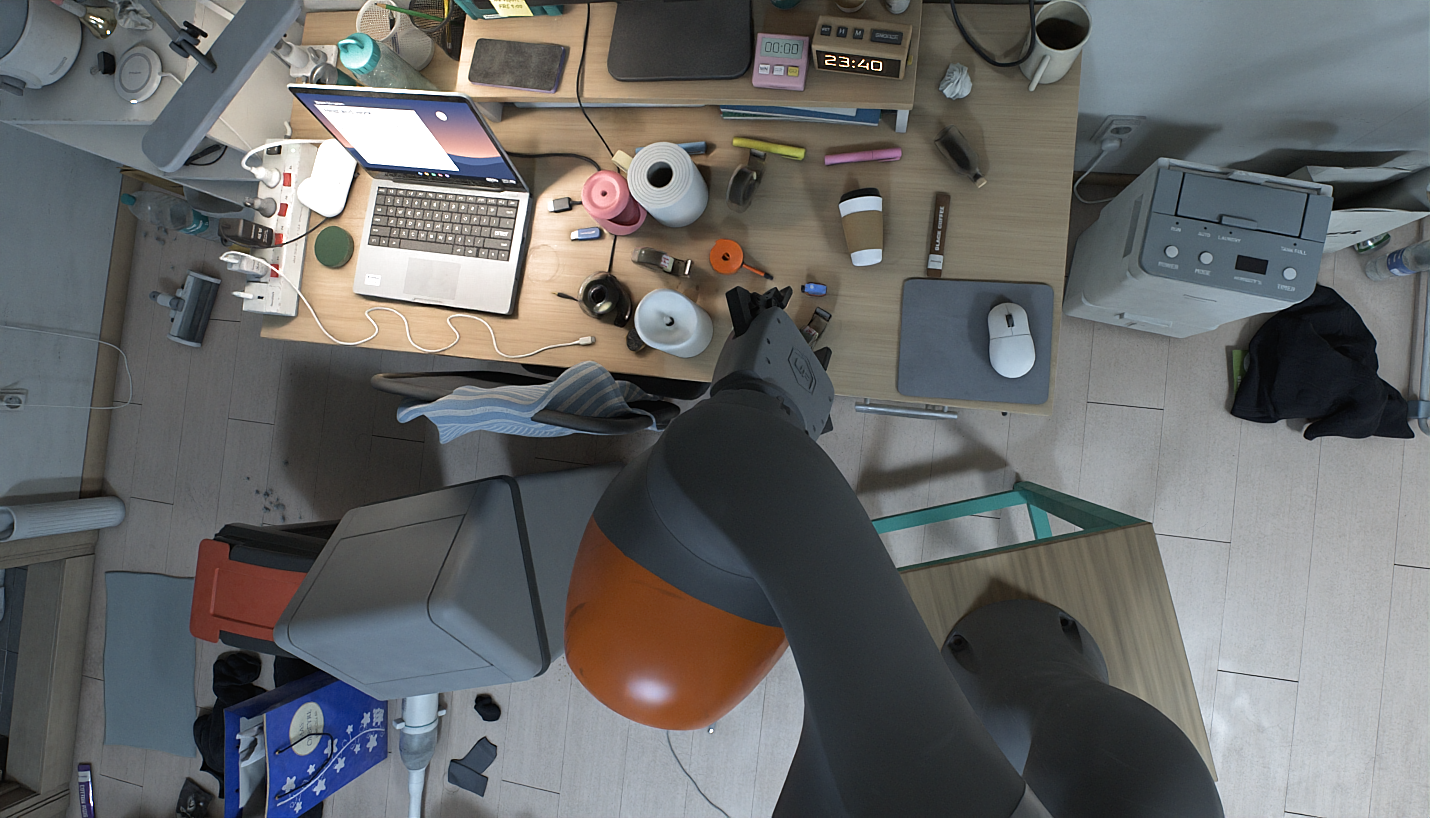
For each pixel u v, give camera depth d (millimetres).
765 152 1039
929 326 981
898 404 1700
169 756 2045
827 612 270
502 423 950
